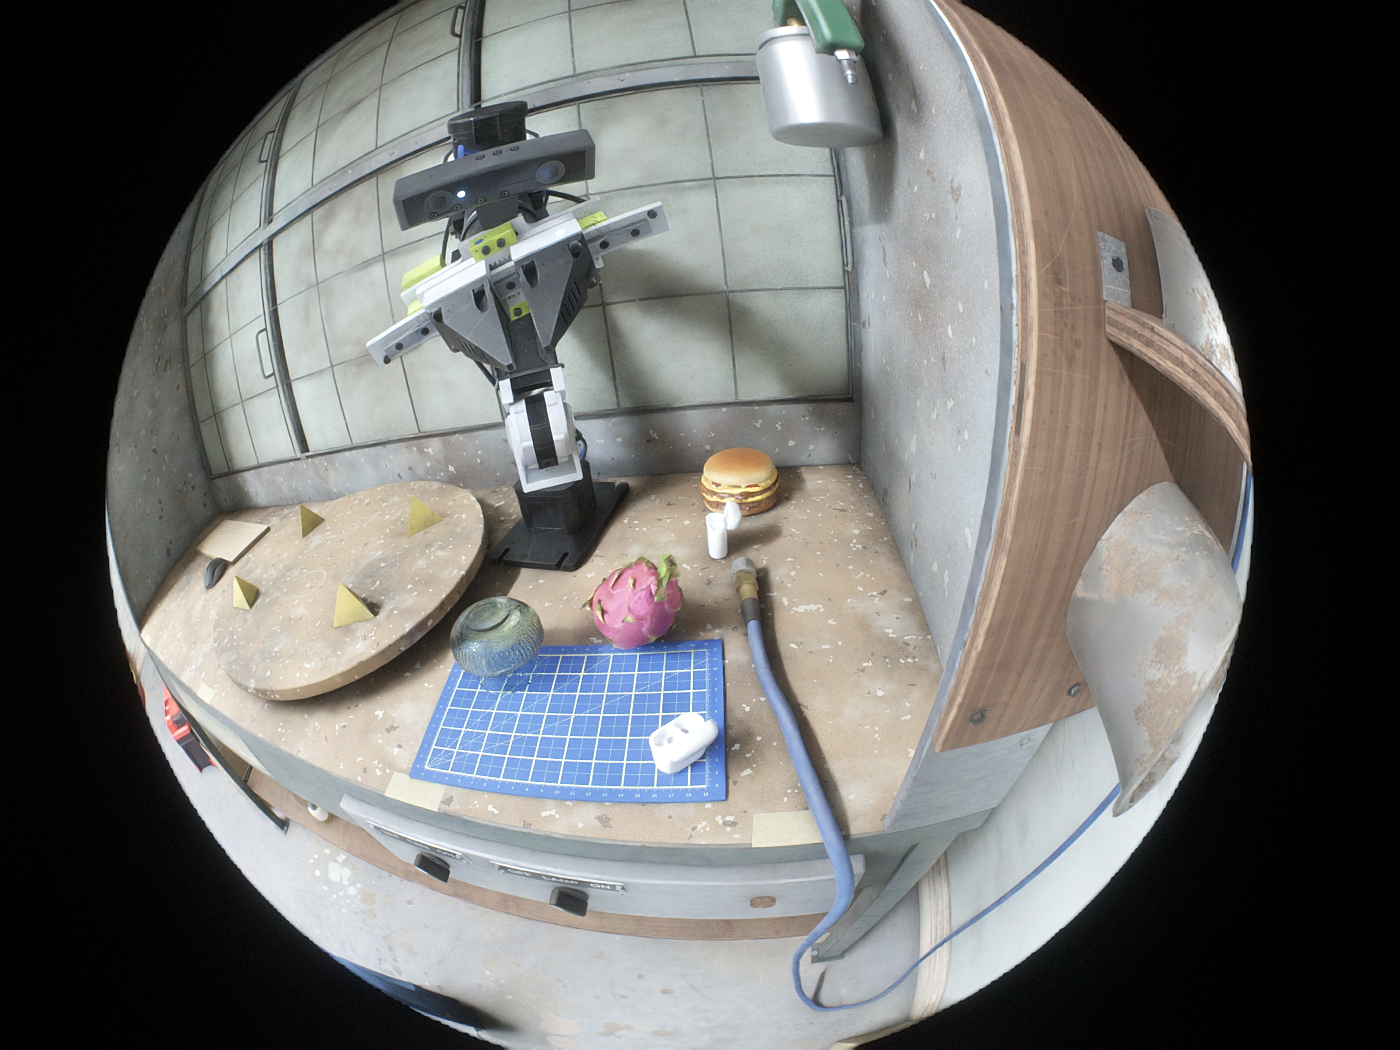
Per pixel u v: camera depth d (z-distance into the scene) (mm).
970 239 292
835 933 588
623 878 336
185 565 755
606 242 295
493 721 432
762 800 346
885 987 539
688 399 788
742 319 723
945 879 692
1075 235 106
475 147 283
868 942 691
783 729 390
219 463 937
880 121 363
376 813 376
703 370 765
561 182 274
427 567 586
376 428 853
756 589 552
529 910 715
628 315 733
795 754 362
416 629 495
